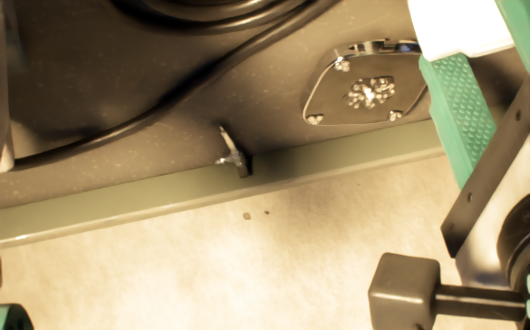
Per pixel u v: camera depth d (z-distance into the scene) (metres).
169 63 0.605
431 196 0.763
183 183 0.701
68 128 0.634
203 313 0.724
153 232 0.752
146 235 0.751
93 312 0.724
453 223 0.529
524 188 0.472
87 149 0.640
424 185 0.767
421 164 0.775
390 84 0.651
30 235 0.685
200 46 0.598
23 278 0.736
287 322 0.720
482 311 0.447
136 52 0.589
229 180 0.702
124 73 0.603
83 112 0.624
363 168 0.708
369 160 0.707
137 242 0.748
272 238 0.749
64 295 0.730
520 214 0.462
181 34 0.573
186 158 0.692
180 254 0.744
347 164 0.706
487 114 0.575
